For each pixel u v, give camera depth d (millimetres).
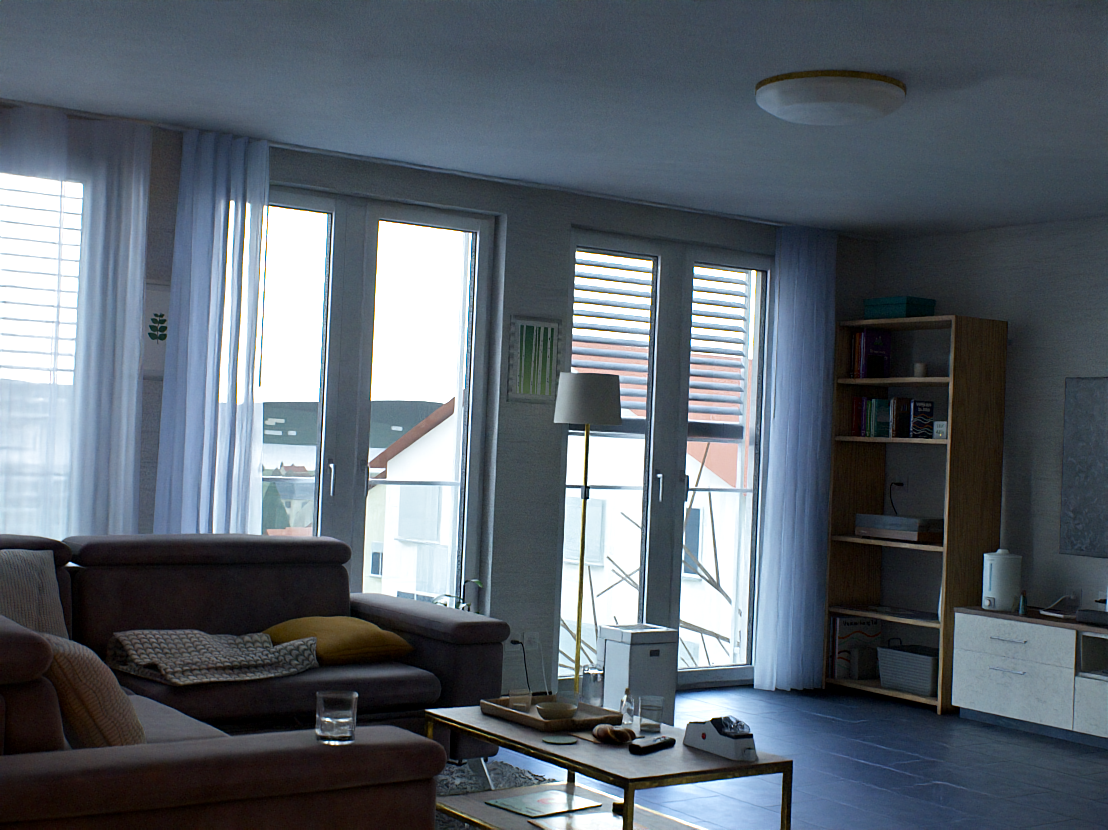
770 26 4247
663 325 7655
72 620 5263
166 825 2820
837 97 4741
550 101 5301
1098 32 4168
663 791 5457
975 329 7472
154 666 4827
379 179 6649
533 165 6545
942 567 7919
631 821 3761
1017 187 6573
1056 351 7404
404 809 3106
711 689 7818
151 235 6072
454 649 5210
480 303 7042
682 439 7730
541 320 7114
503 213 7020
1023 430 7541
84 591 5195
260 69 5013
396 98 5358
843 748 6399
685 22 4244
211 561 5457
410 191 6737
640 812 4502
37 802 2664
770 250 7954
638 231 7460
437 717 4517
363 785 3063
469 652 5217
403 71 4956
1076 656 6728
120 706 3174
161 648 4917
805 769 5942
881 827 5066
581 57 4678
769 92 4829
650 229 7502
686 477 7681
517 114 5535
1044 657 6853
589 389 6605
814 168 6336
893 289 8288
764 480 8049
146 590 5283
